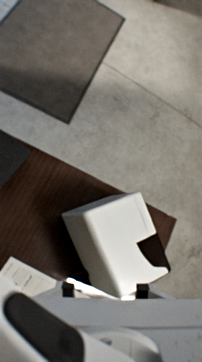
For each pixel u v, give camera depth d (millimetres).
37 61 1256
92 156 1316
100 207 384
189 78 1643
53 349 86
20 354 78
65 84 1299
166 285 1396
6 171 377
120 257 386
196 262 1491
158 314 182
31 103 1223
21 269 408
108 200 421
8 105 1184
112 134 1374
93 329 145
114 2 1493
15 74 1206
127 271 388
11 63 1204
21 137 1191
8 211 412
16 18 1237
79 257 441
